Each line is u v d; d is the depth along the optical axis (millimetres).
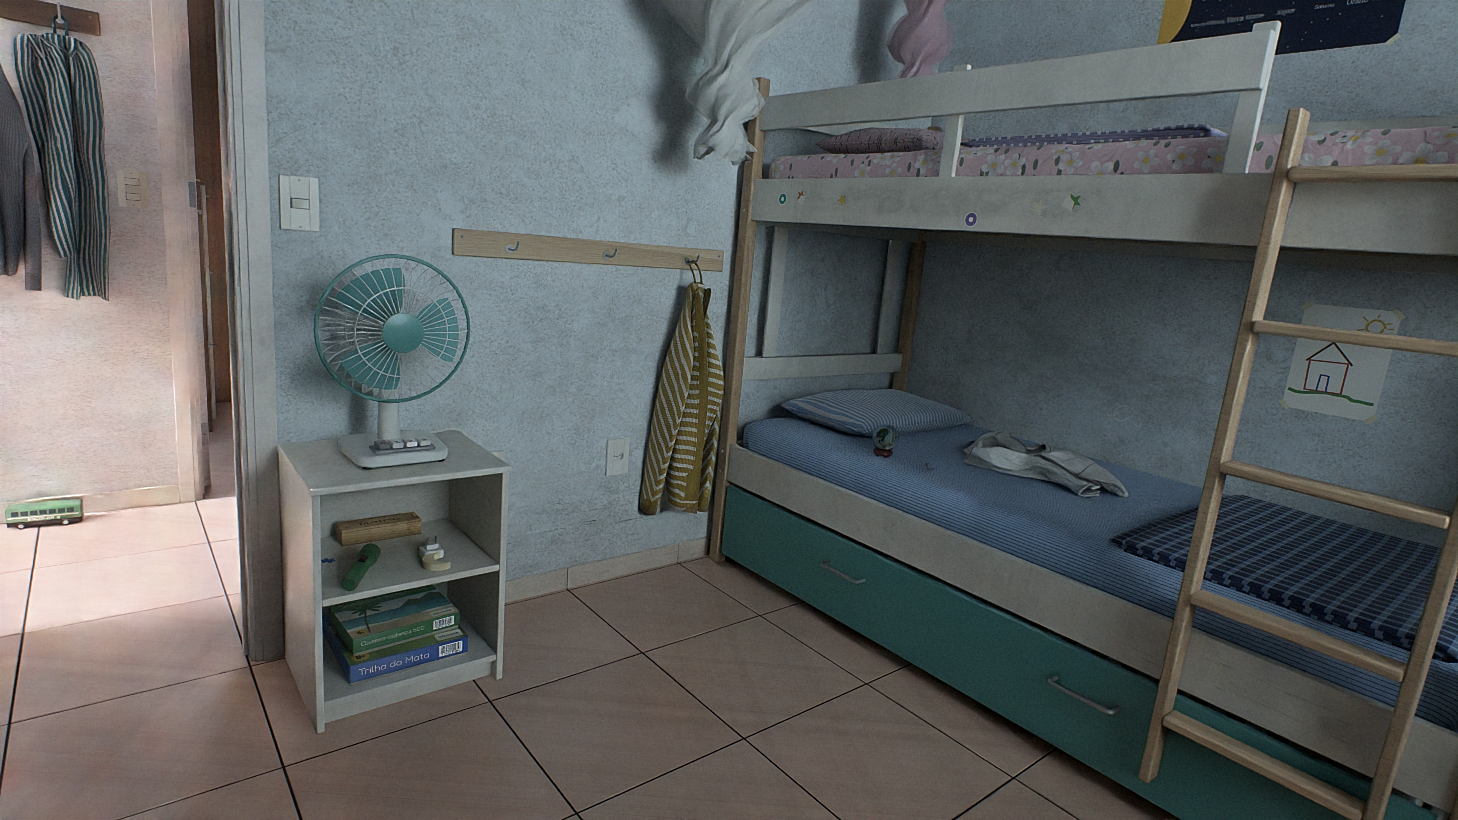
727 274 2571
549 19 2011
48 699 1682
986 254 2906
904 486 2108
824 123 2205
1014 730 1888
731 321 2568
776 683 1999
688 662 2061
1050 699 1764
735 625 2284
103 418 2635
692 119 2354
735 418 2626
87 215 2472
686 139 2356
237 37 1600
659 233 2367
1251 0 2201
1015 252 2813
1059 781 1714
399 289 1691
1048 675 1765
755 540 2547
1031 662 1796
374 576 1723
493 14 1920
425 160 1893
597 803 1524
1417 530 1990
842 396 2630
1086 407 2644
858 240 2941
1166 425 2447
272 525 1838
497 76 1959
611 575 2523
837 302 2941
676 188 2371
